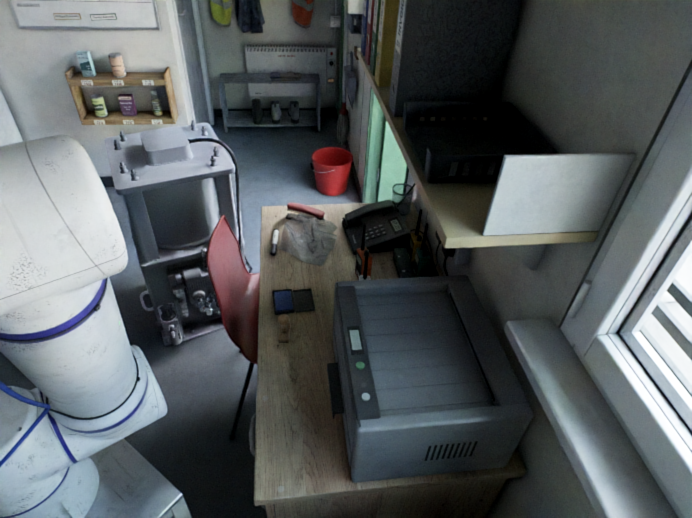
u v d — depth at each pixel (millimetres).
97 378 613
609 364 728
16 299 374
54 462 804
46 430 790
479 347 1022
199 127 2033
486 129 1042
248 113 4082
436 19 954
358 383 934
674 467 612
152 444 1806
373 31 1256
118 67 2631
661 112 629
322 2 3654
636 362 716
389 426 866
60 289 397
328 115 4248
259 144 3770
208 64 3845
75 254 379
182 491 1676
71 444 810
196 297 2002
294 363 1235
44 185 361
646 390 678
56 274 379
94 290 463
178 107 2908
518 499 1094
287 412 1123
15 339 443
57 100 2794
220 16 3525
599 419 751
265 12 3650
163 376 2044
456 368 1010
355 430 885
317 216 1696
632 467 691
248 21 3580
